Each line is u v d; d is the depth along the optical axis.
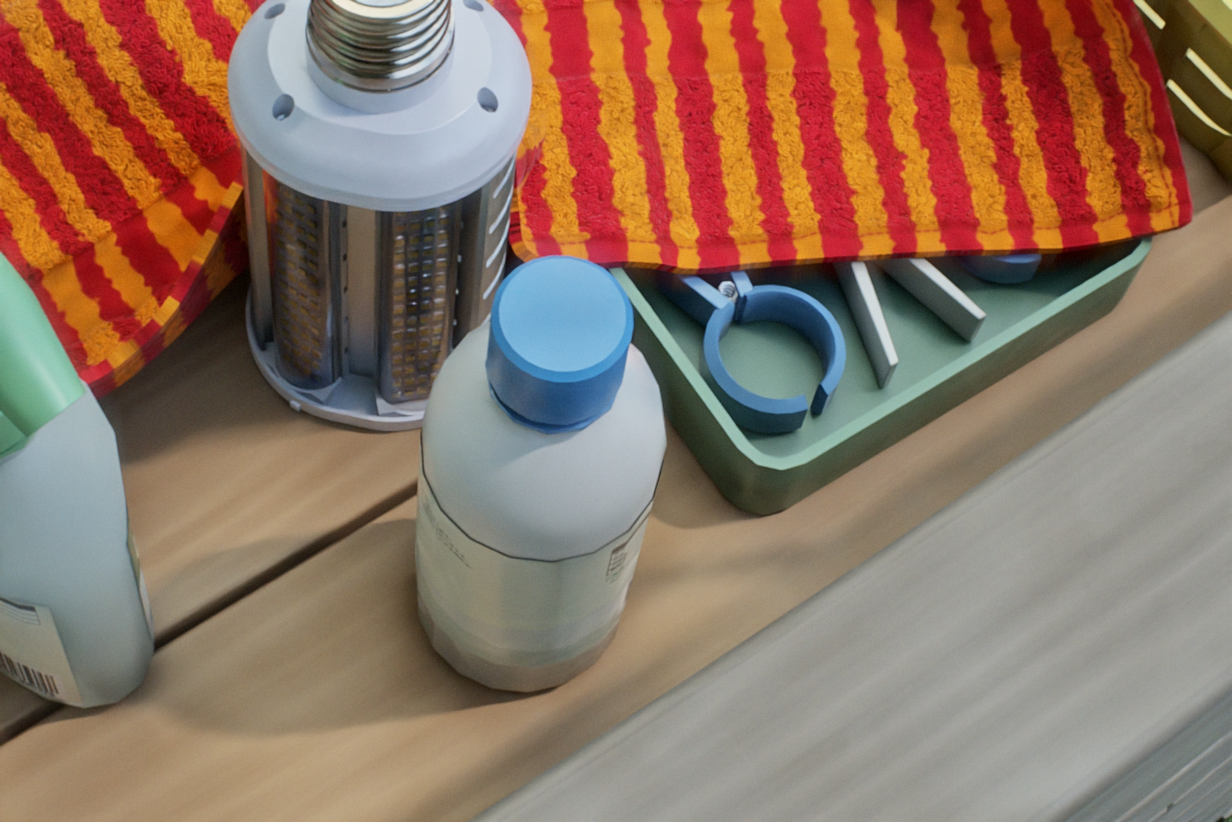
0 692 0.613
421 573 0.596
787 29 0.684
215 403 0.655
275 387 0.656
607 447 0.519
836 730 0.425
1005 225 0.673
